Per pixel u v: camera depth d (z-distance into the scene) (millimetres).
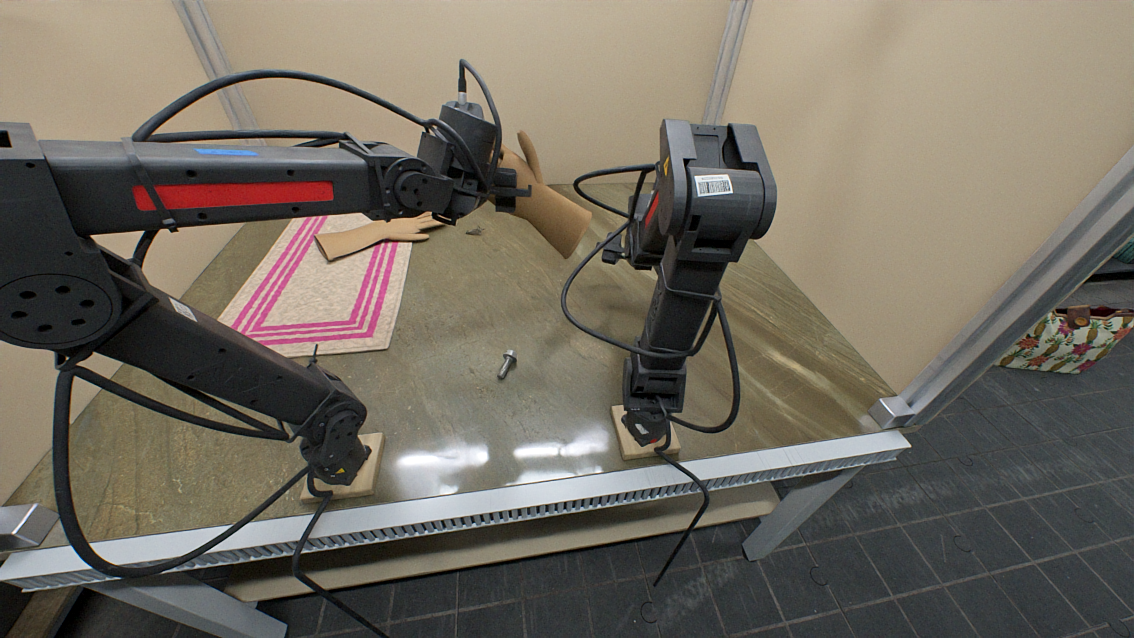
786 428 632
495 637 972
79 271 237
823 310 847
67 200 231
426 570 868
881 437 632
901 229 663
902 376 682
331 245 892
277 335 718
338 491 507
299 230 983
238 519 490
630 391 559
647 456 580
